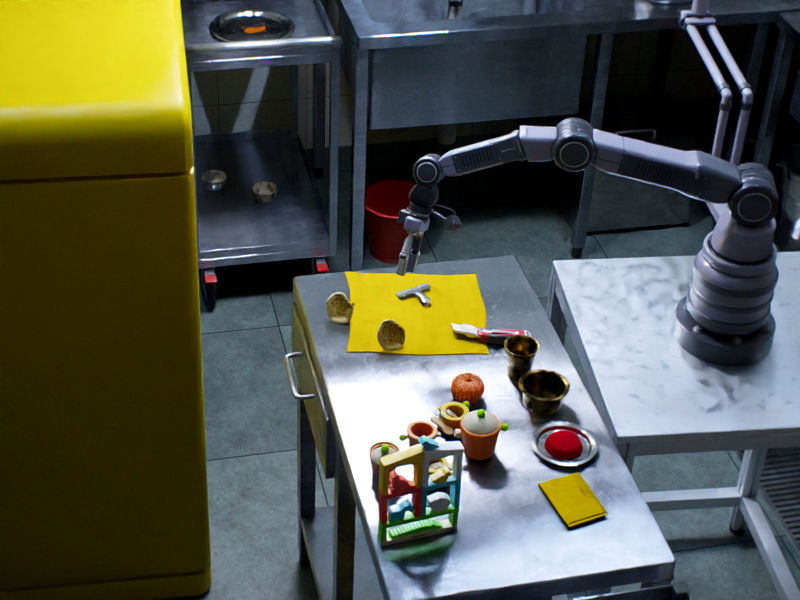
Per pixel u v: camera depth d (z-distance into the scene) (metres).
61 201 2.803
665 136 4.800
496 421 2.616
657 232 4.889
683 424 2.744
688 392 2.823
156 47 2.968
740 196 2.735
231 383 4.141
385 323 2.890
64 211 2.816
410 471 2.606
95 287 2.926
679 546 3.679
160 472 3.227
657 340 2.958
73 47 2.951
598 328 2.984
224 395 4.096
